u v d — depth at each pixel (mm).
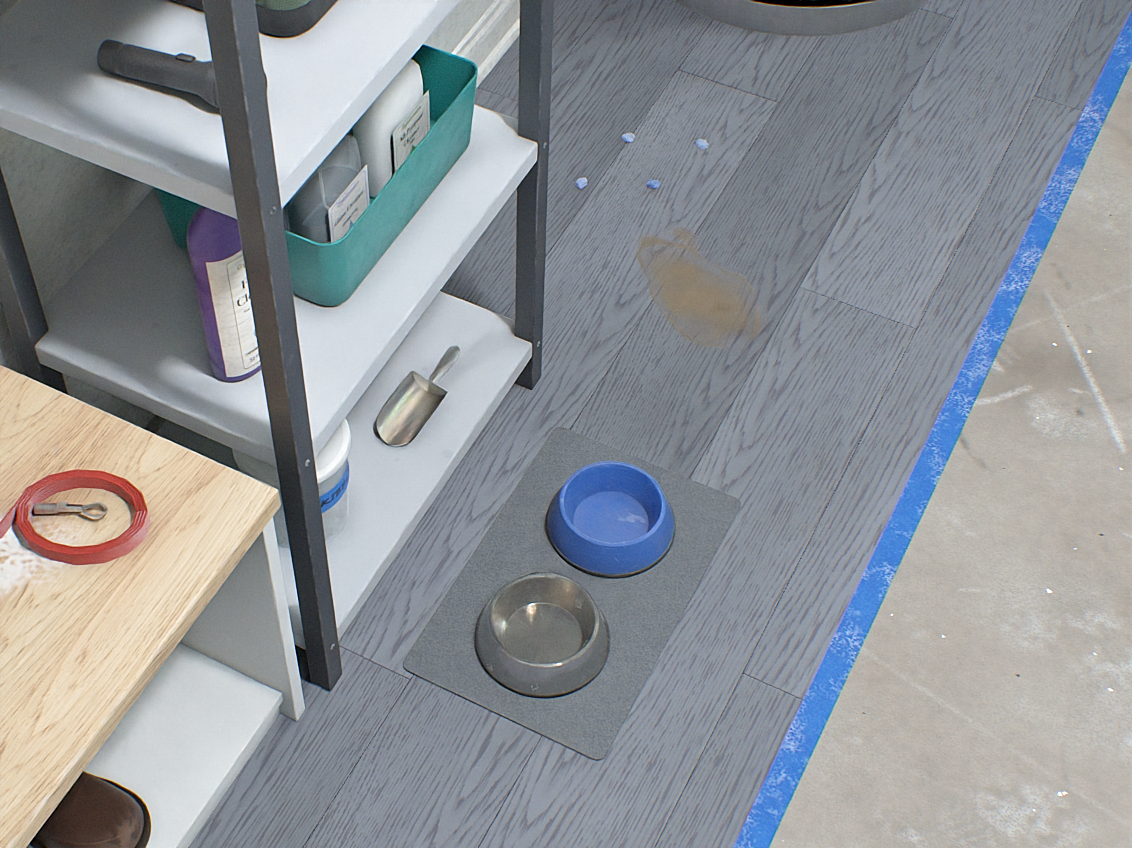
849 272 2544
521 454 2348
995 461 2315
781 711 2088
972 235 2584
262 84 1406
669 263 2565
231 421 1804
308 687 2129
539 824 2004
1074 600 2173
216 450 2241
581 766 2050
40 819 1540
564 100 2805
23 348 1892
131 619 1653
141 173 1543
